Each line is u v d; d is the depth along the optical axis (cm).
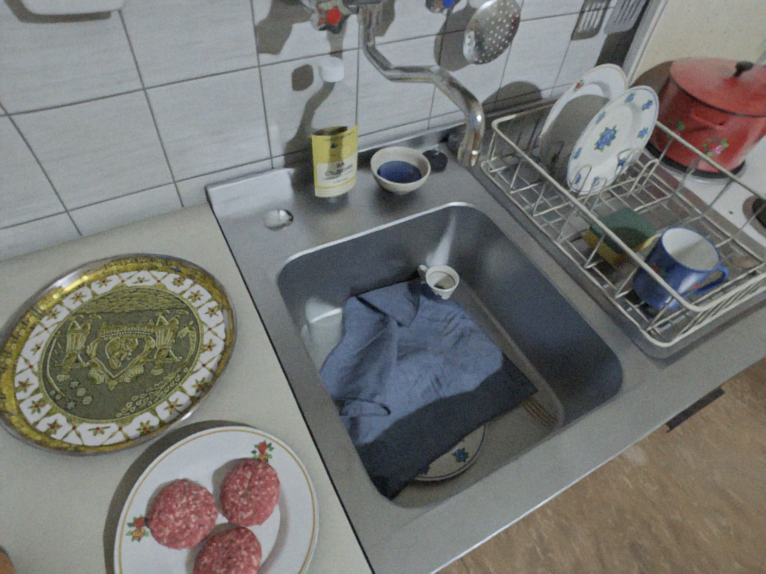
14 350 55.8
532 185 81.2
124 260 64.6
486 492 50.0
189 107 62.7
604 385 64.3
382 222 74.7
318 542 46.0
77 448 49.5
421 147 87.4
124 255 64.4
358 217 75.0
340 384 73.5
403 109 80.6
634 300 69.0
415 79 52.4
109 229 69.7
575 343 68.4
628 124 76.4
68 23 49.6
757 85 83.2
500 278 79.3
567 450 53.5
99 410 52.5
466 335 80.9
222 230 71.8
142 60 55.6
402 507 48.6
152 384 54.9
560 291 68.4
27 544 44.3
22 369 54.7
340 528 46.9
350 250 74.1
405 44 71.6
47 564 43.4
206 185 72.8
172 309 61.6
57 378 54.4
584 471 52.1
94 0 46.0
